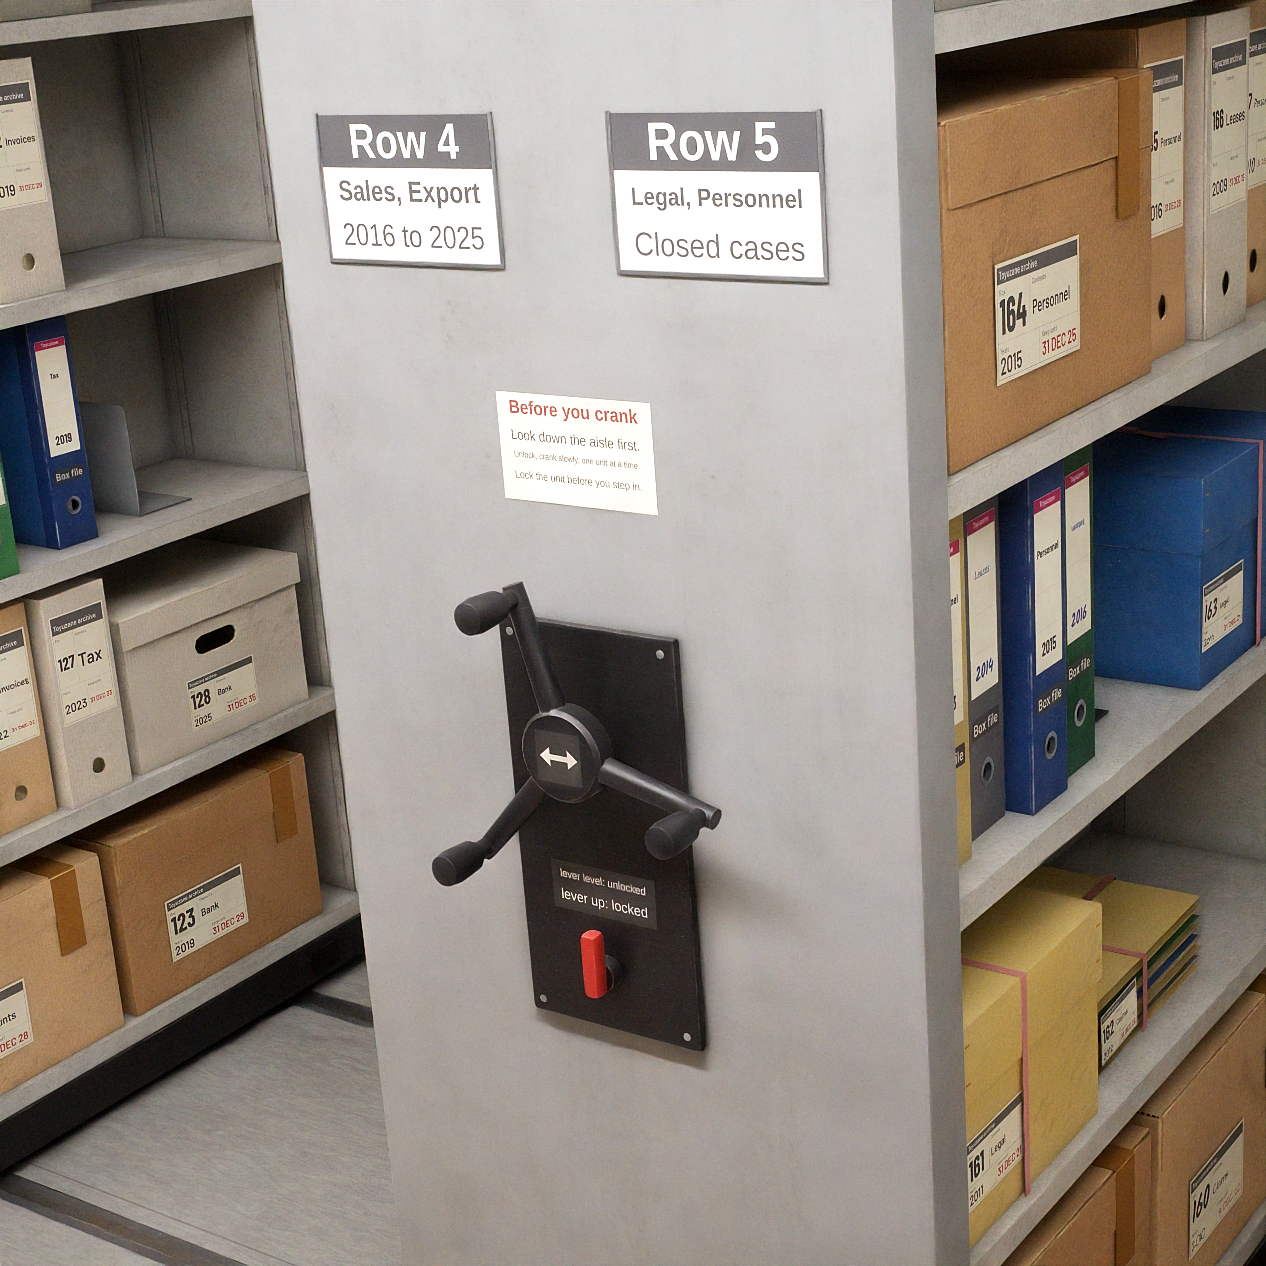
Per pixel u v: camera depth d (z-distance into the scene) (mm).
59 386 3328
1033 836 2125
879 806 1932
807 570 1903
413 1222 2458
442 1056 2350
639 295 1920
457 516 2115
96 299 3303
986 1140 2149
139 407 3832
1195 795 2962
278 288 3650
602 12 1857
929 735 1905
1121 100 2093
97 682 3409
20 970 3358
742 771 2007
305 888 3850
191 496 3628
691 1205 2204
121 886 3502
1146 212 2181
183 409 3864
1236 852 2952
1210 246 2349
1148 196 2180
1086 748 2283
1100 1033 2451
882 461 1829
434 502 2126
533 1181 2326
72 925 3425
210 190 3674
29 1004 3380
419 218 2033
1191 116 2306
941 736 1924
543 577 2075
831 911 1996
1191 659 2455
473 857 2105
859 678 1905
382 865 2317
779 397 1868
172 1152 3417
